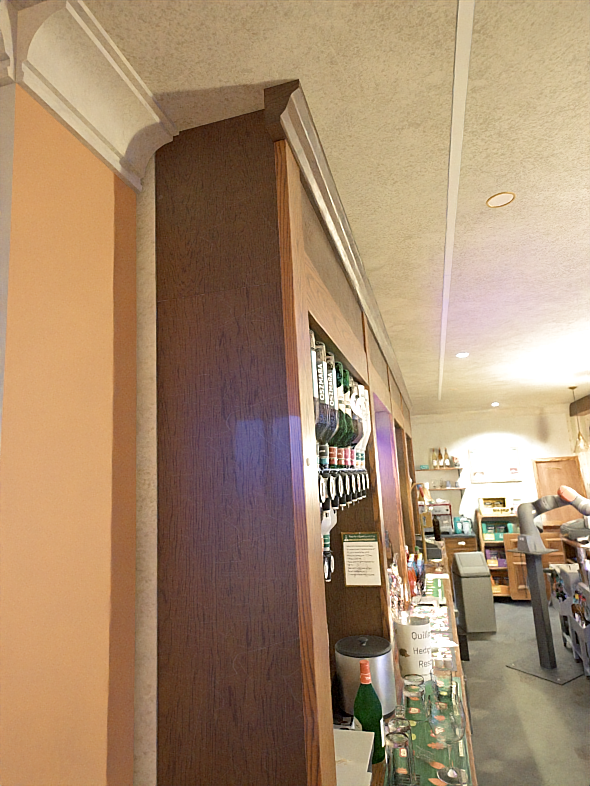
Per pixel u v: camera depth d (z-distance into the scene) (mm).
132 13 873
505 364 4071
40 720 759
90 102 980
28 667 746
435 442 7567
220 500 994
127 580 992
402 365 3887
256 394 1007
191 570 989
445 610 2941
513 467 7200
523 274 2157
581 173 1429
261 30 917
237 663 935
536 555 4627
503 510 6824
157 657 982
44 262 857
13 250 794
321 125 1170
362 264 1917
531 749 3261
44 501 804
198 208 1115
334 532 2136
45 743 764
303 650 902
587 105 1160
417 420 7660
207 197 1112
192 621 972
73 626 840
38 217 855
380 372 2894
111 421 990
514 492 7158
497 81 1071
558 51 1005
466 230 1726
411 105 1123
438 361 3814
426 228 1695
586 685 4140
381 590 2044
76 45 895
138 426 1070
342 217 1542
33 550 774
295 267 1046
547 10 914
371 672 1708
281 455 972
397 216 1604
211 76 1013
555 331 3129
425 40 959
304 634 906
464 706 1767
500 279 2199
